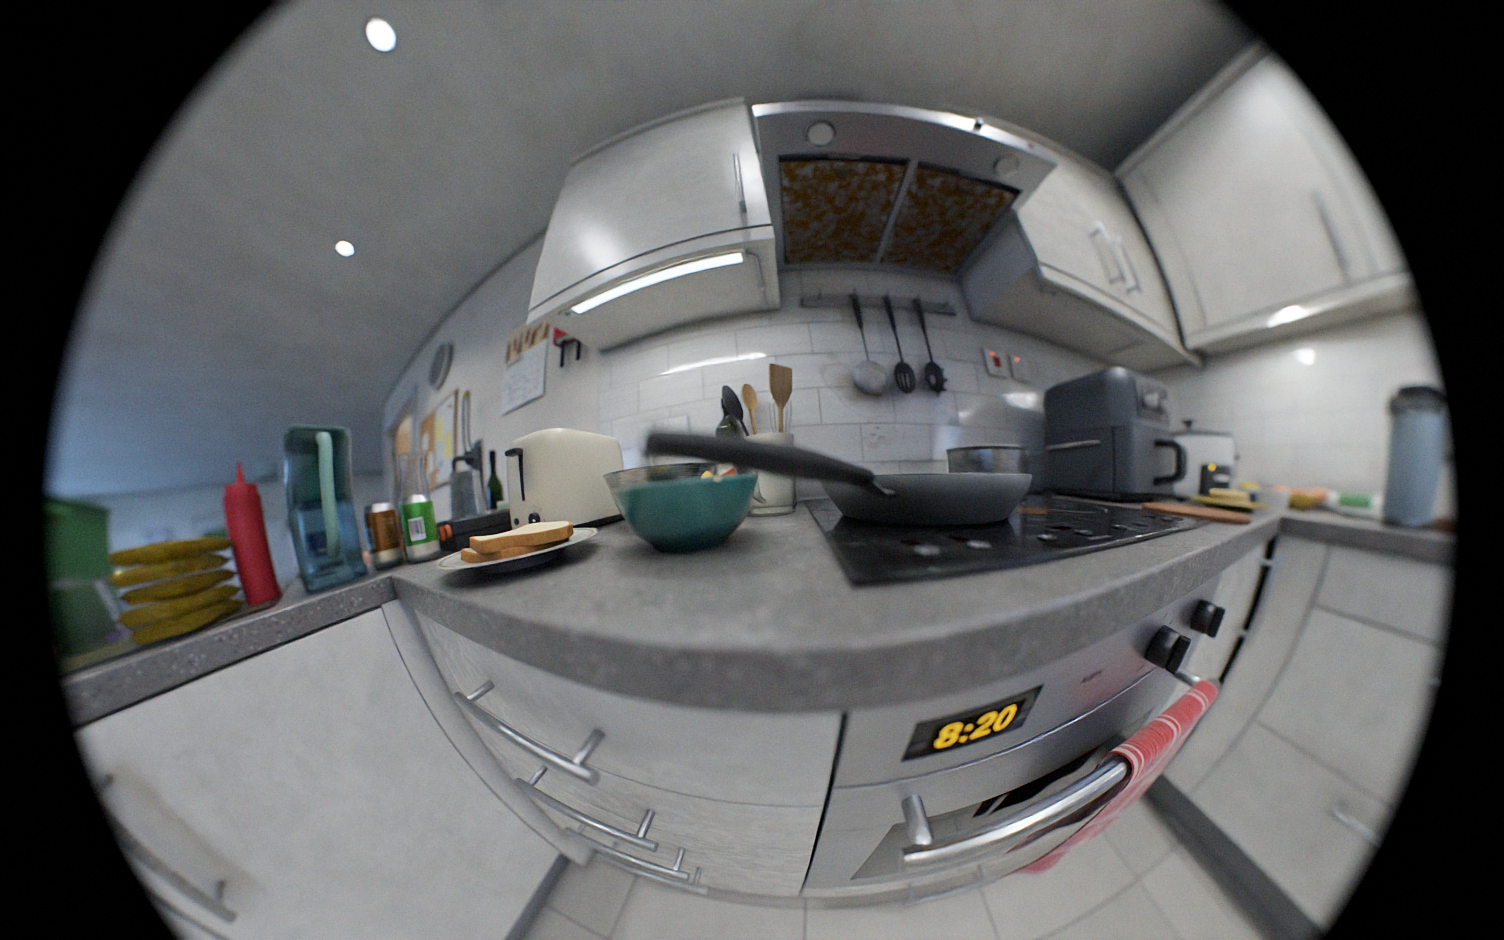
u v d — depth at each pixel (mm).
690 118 218
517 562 196
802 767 127
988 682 81
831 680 90
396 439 1216
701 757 136
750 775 134
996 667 80
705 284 468
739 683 96
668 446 89
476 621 125
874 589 127
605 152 263
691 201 297
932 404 585
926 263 450
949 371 557
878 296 548
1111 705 83
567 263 351
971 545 148
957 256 384
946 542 170
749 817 149
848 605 115
